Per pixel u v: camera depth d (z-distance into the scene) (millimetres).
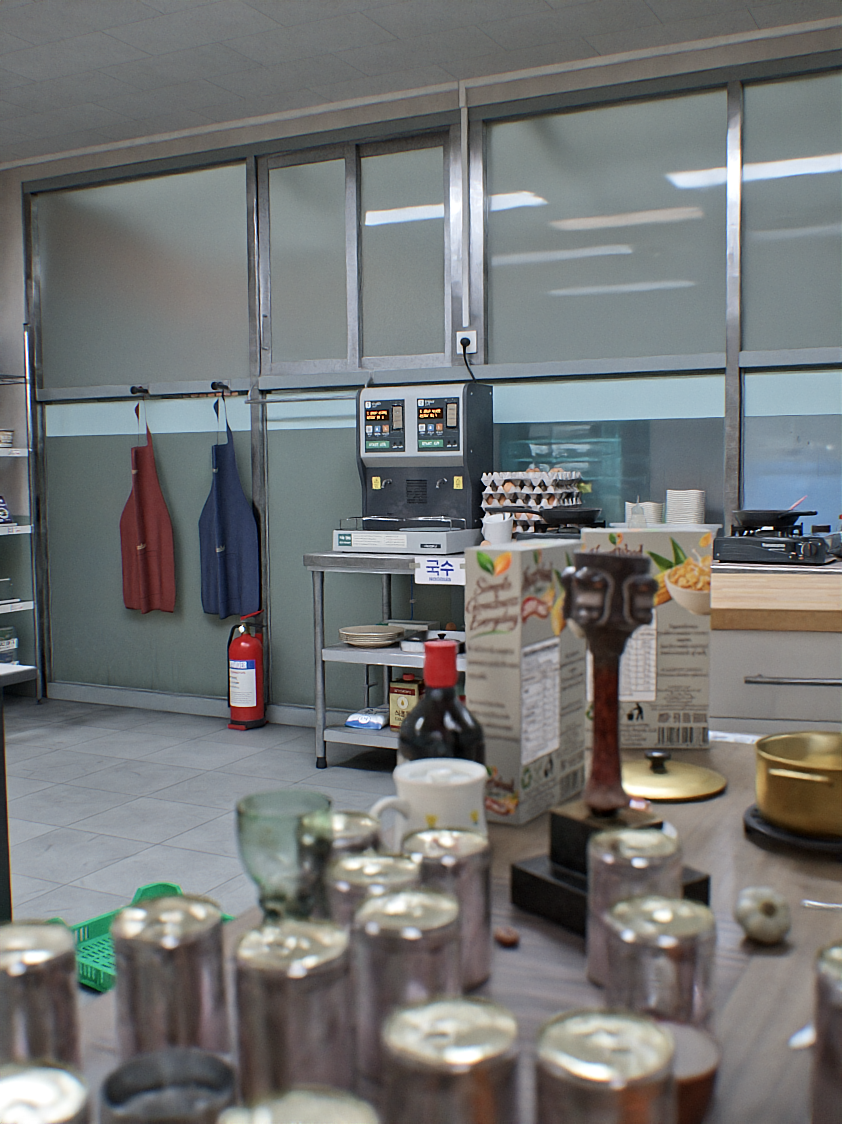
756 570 3715
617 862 895
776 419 7585
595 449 4741
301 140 5096
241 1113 545
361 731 4495
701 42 4251
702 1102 671
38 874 3374
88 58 4387
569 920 1020
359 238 5061
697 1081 664
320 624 4511
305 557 4485
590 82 4476
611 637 1027
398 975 760
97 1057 810
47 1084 573
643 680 1685
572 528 4155
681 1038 727
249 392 5252
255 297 5263
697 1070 714
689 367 4402
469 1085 589
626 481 4771
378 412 4628
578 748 1462
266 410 5333
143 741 5039
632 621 1017
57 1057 725
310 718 5296
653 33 4196
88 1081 777
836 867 1180
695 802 1417
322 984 709
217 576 5336
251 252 5256
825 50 4083
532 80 4581
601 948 910
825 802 1204
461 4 3919
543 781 1378
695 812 1376
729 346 4328
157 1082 663
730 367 4332
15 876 3358
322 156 5078
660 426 7937
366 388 4694
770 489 4498
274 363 5269
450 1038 618
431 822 1072
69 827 3822
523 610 1319
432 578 4239
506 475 4487
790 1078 772
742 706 2009
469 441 4483
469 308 4788
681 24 4109
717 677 2015
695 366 4391
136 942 749
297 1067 708
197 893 3216
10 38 4166
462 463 4514
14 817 3936
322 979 709
